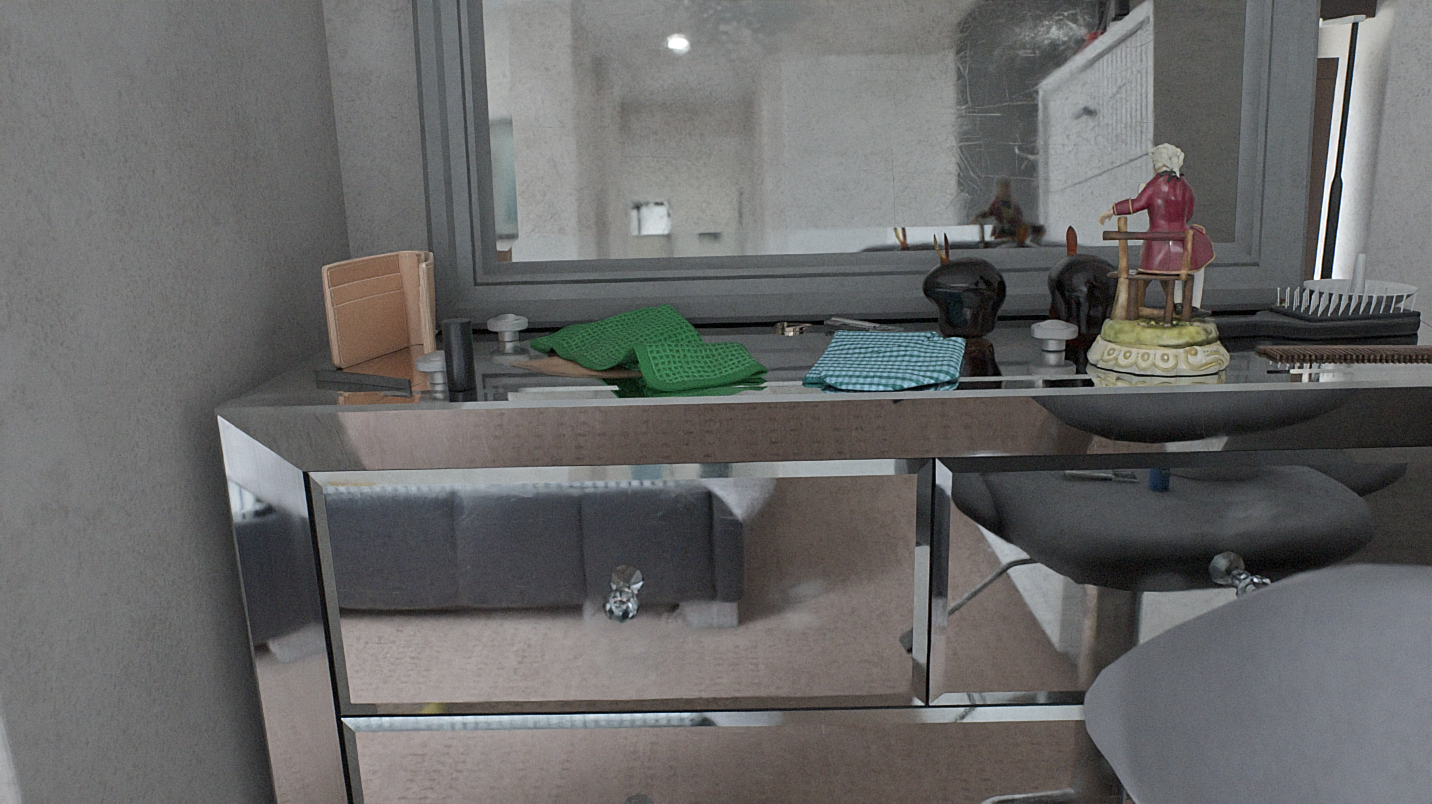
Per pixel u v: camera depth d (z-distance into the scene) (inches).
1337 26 45.12
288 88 38.23
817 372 30.72
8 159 23.11
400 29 41.85
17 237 23.36
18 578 23.13
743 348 31.94
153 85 29.12
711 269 38.96
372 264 35.34
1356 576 13.15
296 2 39.09
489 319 37.62
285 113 37.92
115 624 26.75
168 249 29.75
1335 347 32.03
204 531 31.42
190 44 31.20
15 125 23.36
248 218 34.80
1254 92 37.71
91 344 26.03
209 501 31.77
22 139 23.59
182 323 30.43
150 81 28.97
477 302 39.32
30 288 23.77
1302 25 37.00
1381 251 43.49
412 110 42.64
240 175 34.29
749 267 38.96
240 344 34.04
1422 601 12.02
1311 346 32.26
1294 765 13.54
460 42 37.83
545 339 37.14
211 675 31.61
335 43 42.02
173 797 29.27
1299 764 13.46
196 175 31.42
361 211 43.72
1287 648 13.80
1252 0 37.29
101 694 26.07
